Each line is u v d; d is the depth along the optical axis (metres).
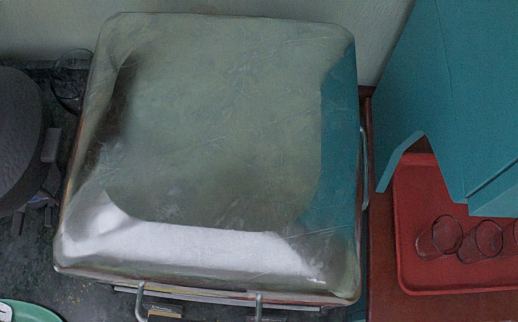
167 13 0.557
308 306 0.665
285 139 0.468
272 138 0.469
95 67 0.521
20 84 0.586
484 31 0.383
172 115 0.480
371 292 0.722
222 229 0.434
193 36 0.519
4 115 0.551
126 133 0.473
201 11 0.715
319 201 0.444
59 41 0.814
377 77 0.839
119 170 0.458
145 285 0.452
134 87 0.495
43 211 0.767
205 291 0.447
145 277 0.440
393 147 0.689
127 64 0.507
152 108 0.484
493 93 0.366
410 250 0.745
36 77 0.853
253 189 0.448
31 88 0.590
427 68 0.546
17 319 0.688
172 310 0.669
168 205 0.443
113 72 0.505
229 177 0.453
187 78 0.498
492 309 0.699
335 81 0.500
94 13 0.732
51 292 0.712
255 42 0.515
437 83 0.510
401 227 0.761
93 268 0.442
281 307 0.665
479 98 0.395
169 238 0.434
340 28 0.548
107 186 0.451
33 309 0.690
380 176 0.757
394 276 0.731
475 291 0.694
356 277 0.437
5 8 0.718
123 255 0.434
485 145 0.380
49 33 0.790
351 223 0.446
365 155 0.558
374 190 0.789
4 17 0.743
